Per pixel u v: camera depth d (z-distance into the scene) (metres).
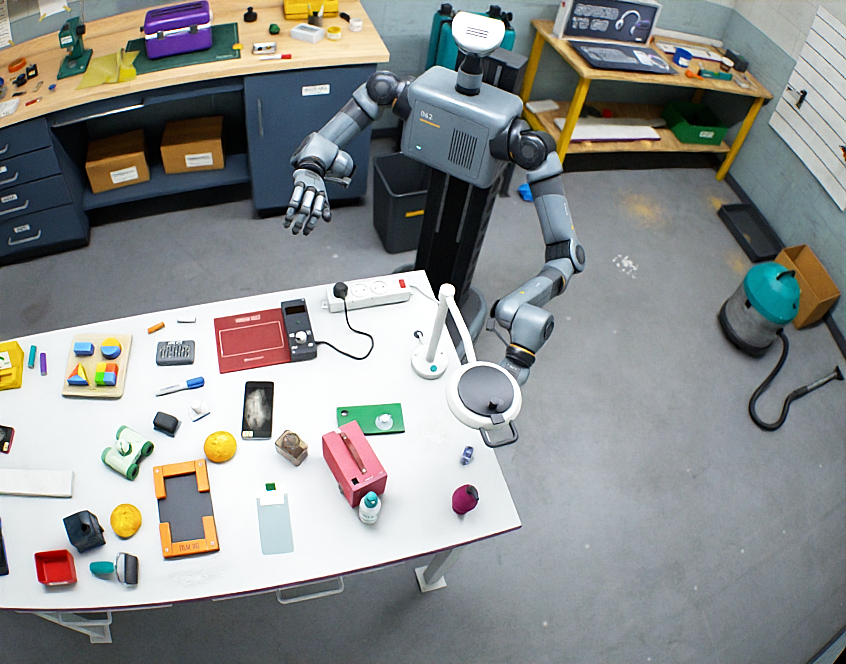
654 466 2.244
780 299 2.357
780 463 2.302
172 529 1.108
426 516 1.209
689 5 2.947
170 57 2.062
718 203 3.409
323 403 1.342
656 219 3.193
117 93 1.935
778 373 2.623
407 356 1.447
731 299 2.668
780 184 3.093
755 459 2.305
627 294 2.799
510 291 2.712
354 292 1.496
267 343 1.414
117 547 1.065
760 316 2.453
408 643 1.747
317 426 1.305
